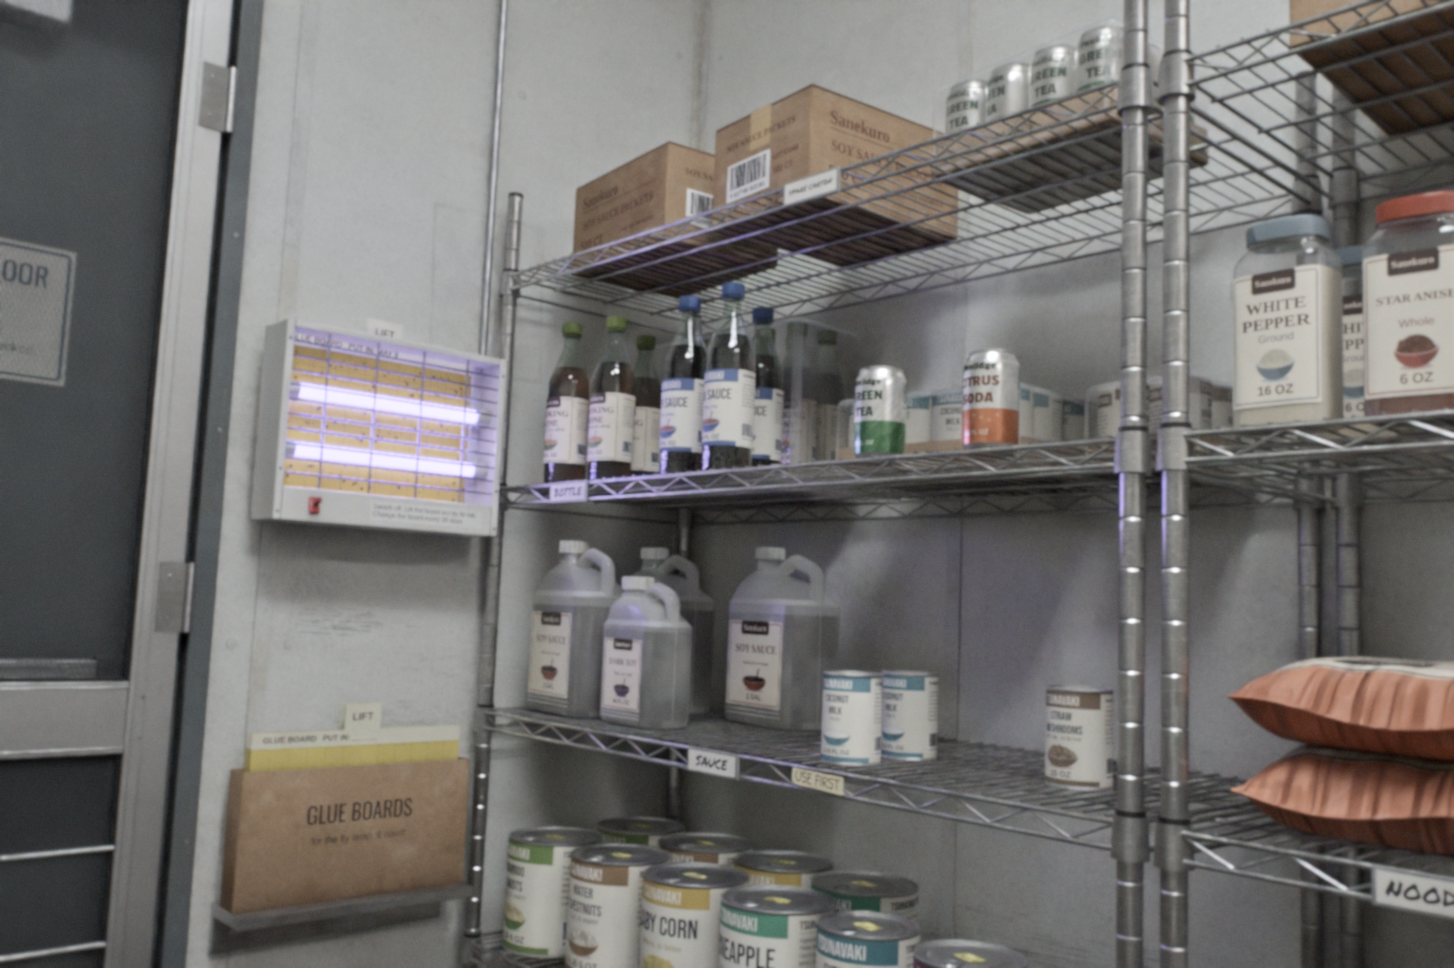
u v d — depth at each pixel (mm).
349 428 1928
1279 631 1555
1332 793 1097
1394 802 1058
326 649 1937
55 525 1755
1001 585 1873
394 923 1981
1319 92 1584
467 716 2103
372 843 1890
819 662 1911
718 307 2318
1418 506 1449
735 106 2453
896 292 2088
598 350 2331
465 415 1999
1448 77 1243
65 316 1776
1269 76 1635
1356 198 1500
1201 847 1126
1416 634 1437
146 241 1758
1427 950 1396
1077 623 1769
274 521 1843
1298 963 1499
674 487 1912
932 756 1576
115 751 1688
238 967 1819
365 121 2025
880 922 1554
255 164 1895
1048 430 1637
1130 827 1174
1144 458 1209
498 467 2029
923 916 1920
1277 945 1519
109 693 1686
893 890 1737
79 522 1682
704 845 2006
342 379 1924
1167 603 1171
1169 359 1194
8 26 1650
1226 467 1517
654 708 1818
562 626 1982
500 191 2197
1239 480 1299
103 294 1813
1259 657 1570
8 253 1638
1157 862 1149
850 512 2117
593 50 2356
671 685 1836
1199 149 1435
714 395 1751
